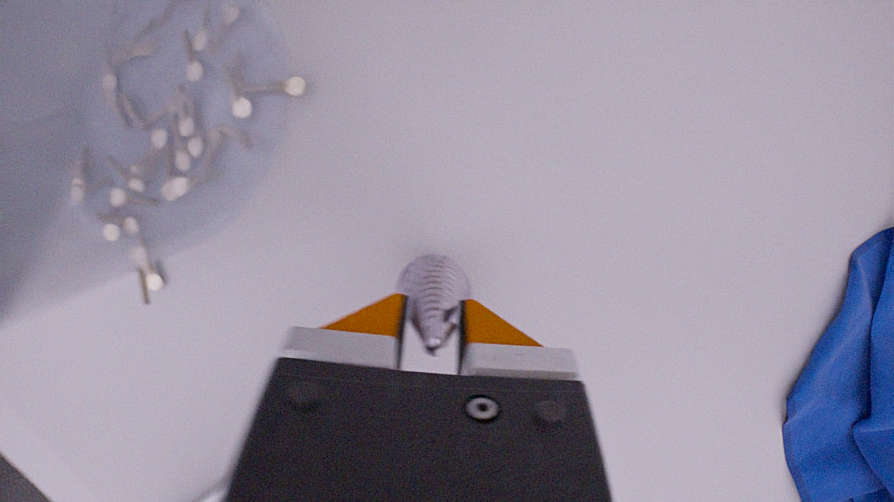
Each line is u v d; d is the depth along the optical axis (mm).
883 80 216
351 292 220
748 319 229
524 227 219
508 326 137
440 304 144
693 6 209
